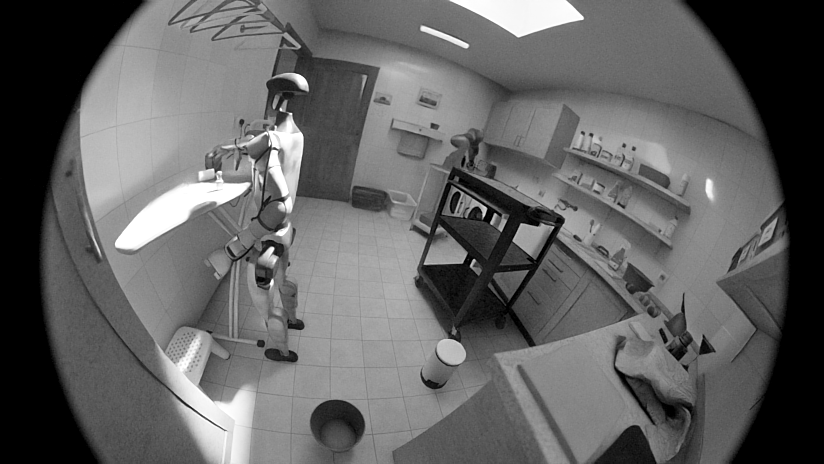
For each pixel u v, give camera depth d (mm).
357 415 742
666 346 509
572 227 1862
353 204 3003
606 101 1263
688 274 727
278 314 822
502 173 2996
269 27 533
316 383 974
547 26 826
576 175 1670
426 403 1060
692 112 456
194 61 368
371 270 1941
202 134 701
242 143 613
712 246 530
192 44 286
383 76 2307
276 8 655
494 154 3187
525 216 1099
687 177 640
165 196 425
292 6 802
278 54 1084
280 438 662
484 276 1206
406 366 1241
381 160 3064
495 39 1349
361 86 2181
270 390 836
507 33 1162
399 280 1939
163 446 149
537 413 242
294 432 715
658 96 681
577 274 1271
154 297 527
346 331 1328
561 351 352
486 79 2528
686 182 657
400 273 2030
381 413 948
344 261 1933
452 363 1031
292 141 535
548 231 1587
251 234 505
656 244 1010
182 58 288
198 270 934
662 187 828
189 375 529
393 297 1733
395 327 1481
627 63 648
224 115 836
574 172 1692
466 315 1371
